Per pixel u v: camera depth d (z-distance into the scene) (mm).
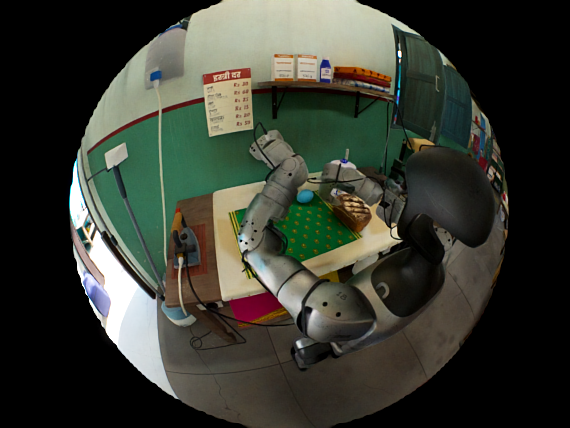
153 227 970
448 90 923
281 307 1056
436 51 388
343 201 716
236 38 535
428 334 917
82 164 347
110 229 823
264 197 323
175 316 957
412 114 927
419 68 673
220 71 622
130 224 883
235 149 898
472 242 103
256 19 482
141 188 801
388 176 1412
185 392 578
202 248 670
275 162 344
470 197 103
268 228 311
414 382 569
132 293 1169
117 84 371
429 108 770
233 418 463
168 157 780
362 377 783
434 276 192
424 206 152
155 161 759
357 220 660
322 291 223
